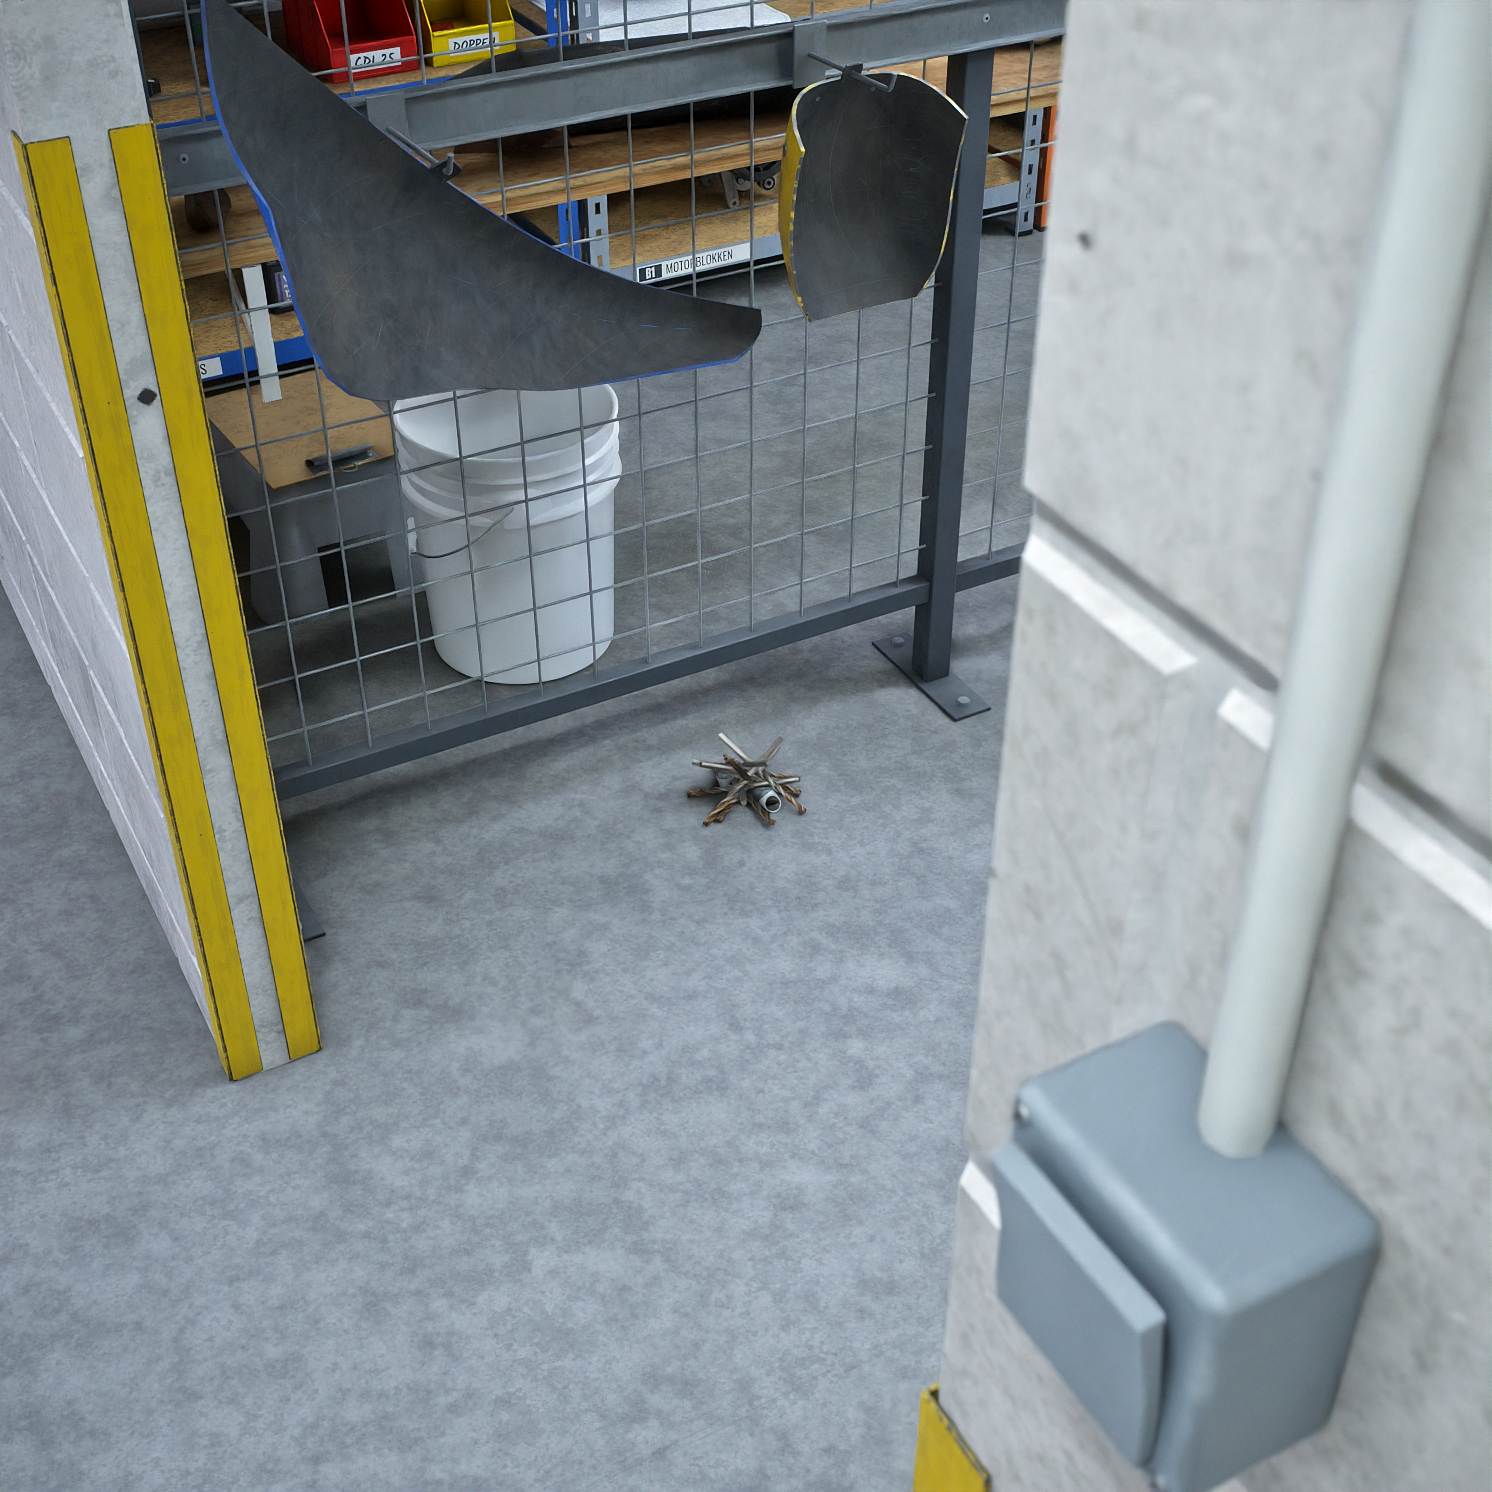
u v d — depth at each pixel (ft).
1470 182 0.933
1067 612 1.429
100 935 7.770
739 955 7.677
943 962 7.645
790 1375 6.143
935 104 6.916
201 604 6.035
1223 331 1.190
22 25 4.934
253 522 9.409
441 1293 6.392
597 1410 6.042
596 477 8.660
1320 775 1.142
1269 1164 1.329
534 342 6.574
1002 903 1.643
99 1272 6.460
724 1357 6.196
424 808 8.413
